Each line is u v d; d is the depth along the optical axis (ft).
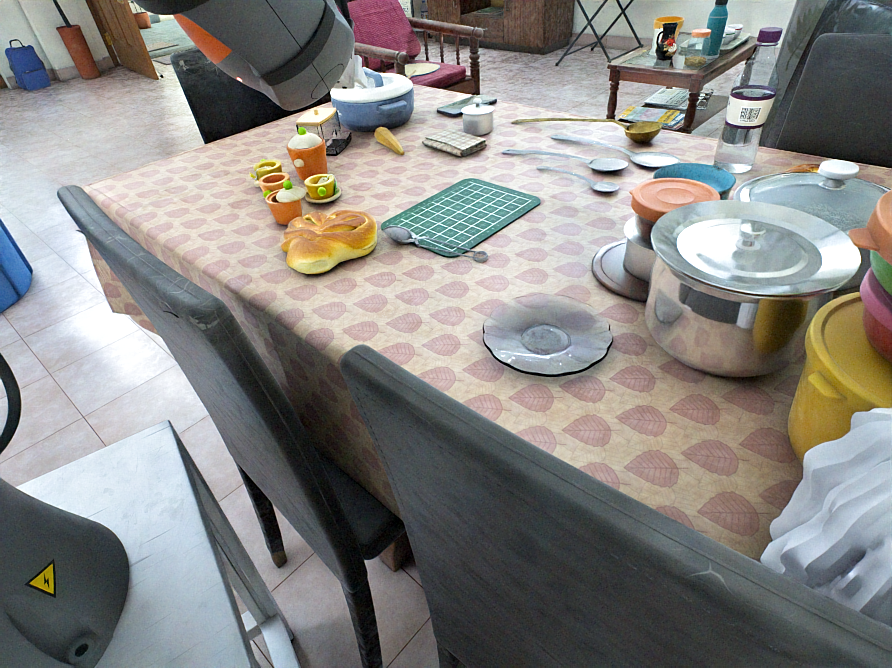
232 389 1.778
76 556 1.670
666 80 8.467
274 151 3.983
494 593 1.568
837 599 0.992
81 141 12.326
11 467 5.031
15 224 9.126
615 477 1.610
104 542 1.828
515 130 3.955
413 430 1.161
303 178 3.481
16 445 5.238
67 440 5.236
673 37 8.566
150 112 13.784
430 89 4.947
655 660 1.107
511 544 1.187
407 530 1.832
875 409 1.100
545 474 0.958
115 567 1.791
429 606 2.244
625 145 3.579
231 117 4.452
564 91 12.682
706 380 1.887
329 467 2.917
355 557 2.528
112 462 2.228
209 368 1.803
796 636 0.749
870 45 2.980
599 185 3.125
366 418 1.376
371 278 2.555
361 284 2.521
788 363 1.766
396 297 2.417
